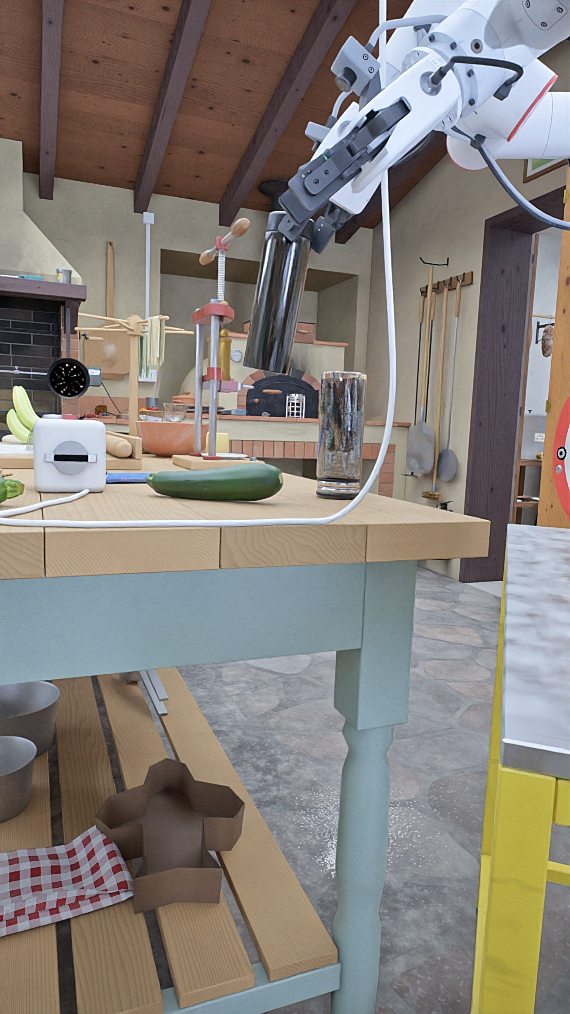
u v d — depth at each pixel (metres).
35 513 0.706
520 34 0.576
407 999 1.036
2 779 1.113
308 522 0.698
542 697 0.396
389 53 0.751
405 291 4.467
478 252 3.736
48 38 2.849
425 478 4.263
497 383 3.778
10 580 0.653
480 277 3.722
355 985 0.888
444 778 1.698
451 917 1.214
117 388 4.263
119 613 0.698
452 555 0.771
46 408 4.113
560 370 2.576
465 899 1.262
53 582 0.669
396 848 1.408
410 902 1.249
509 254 3.693
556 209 3.308
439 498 4.035
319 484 0.959
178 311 5.174
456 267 3.932
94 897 0.941
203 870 0.950
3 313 3.955
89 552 0.618
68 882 0.983
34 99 3.393
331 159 0.564
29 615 0.664
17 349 4.007
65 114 3.514
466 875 1.331
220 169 4.063
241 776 1.671
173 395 5.246
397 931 1.175
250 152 3.808
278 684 2.274
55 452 0.879
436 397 4.139
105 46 3.075
